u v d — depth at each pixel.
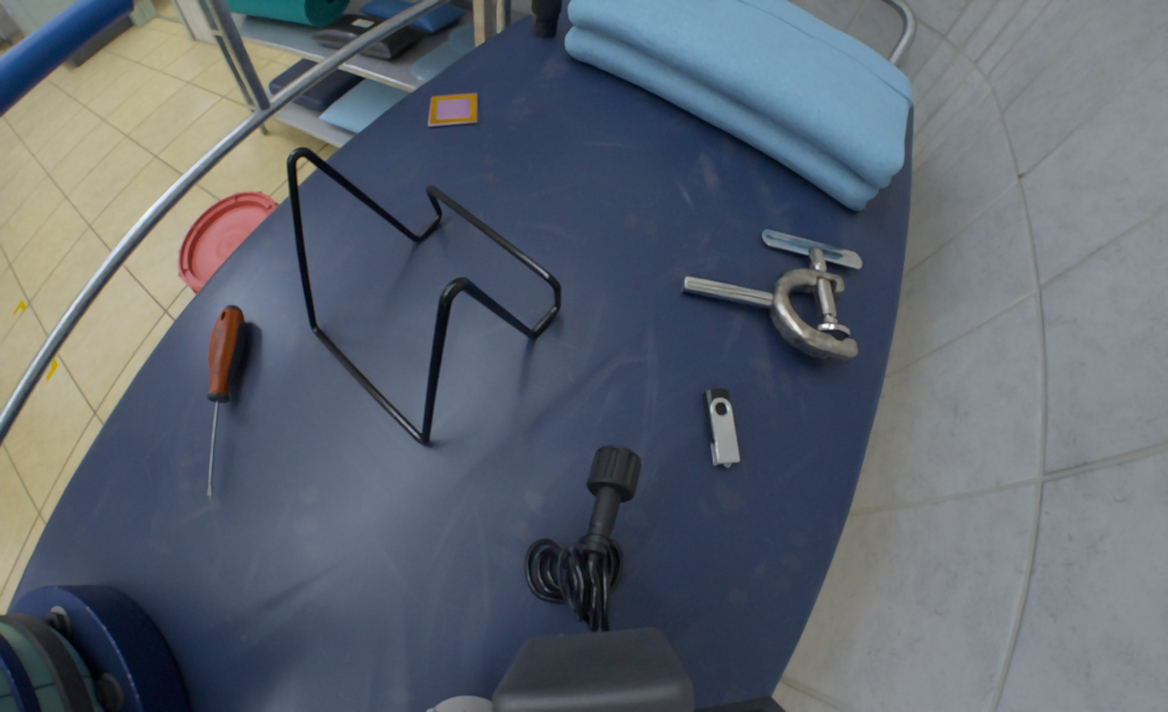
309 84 0.327
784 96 0.353
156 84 1.456
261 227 0.325
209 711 0.195
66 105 1.379
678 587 0.270
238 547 0.239
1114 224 0.212
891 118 0.368
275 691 0.212
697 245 0.367
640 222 0.369
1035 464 0.235
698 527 0.286
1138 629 0.108
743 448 0.308
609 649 0.076
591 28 0.400
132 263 1.114
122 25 1.619
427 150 0.371
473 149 0.376
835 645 0.344
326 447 0.272
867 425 0.331
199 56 1.549
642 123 0.417
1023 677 0.159
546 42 0.456
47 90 1.425
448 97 0.397
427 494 0.272
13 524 0.742
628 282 0.344
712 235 0.373
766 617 0.268
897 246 0.412
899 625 0.287
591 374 0.313
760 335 0.342
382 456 0.276
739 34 0.370
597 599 0.162
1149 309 0.167
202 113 1.391
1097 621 0.133
